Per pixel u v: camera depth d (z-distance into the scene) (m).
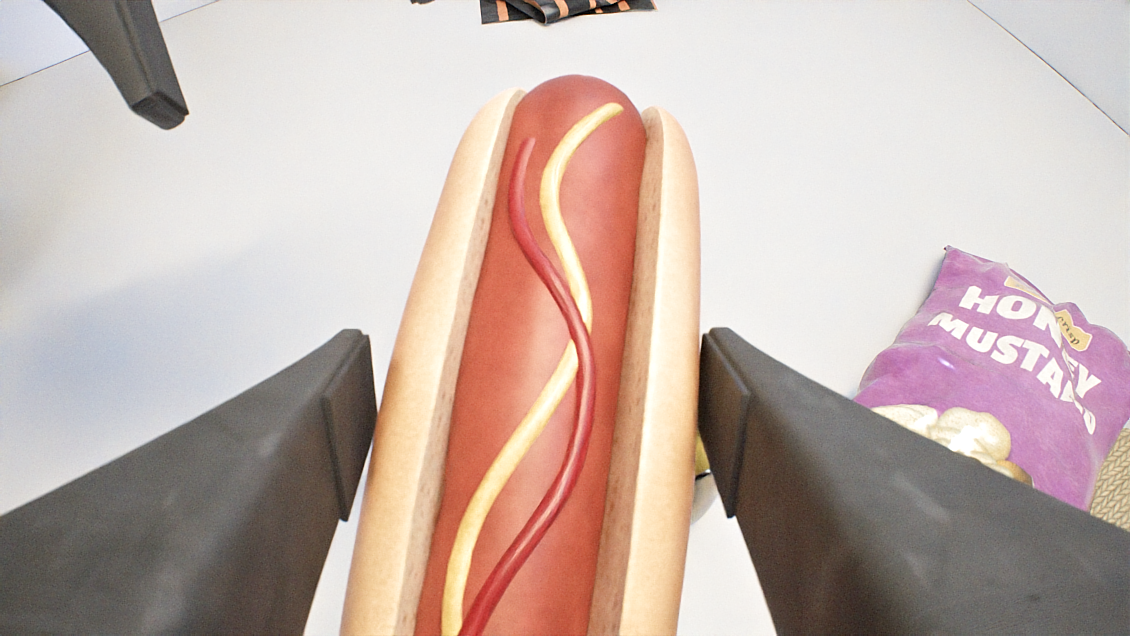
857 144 0.600
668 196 0.111
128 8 0.080
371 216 0.547
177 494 0.062
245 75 0.680
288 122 0.625
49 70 0.740
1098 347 0.400
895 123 0.622
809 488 0.071
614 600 0.094
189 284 0.510
